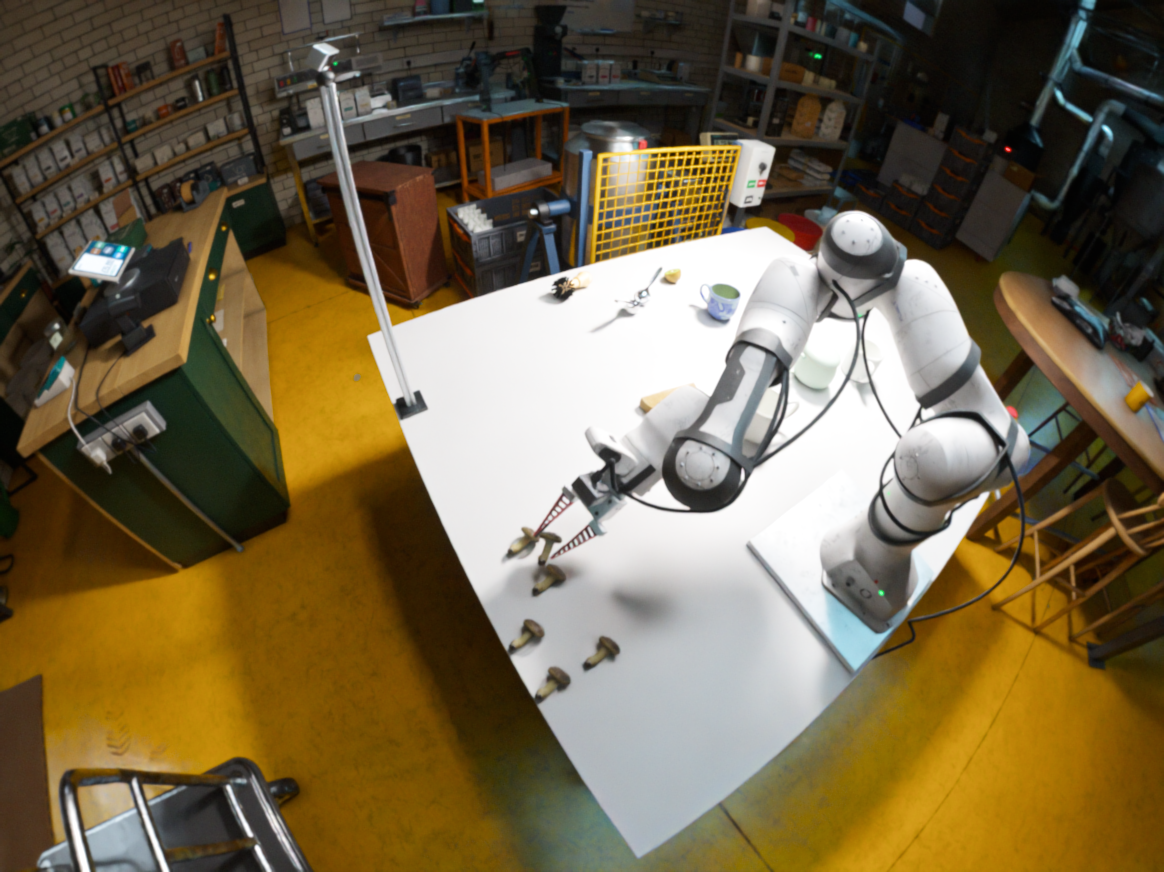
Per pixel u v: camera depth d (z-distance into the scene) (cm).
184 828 59.8
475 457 85.7
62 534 129.3
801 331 58.1
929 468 42.9
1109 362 101.0
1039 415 224.3
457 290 254.3
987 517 150.6
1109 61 368.4
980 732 107.6
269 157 266.2
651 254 139.3
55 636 99.3
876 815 95.4
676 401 62.8
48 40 90.5
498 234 201.9
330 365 210.3
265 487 135.4
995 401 44.4
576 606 68.6
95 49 117.9
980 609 140.7
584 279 120.7
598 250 173.8
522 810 101.7
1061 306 116.2
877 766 106.6
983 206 346.4
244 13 172.1
